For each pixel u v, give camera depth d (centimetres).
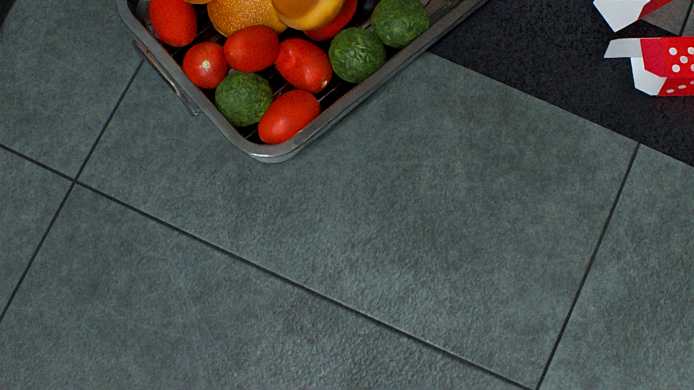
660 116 125.3
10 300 121.3
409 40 122.8
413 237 122.0
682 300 118.8
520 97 126.6
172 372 118.4
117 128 127.1
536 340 118.1
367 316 119.5
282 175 124.7
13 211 124.5
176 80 121.0
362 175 124.4
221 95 120.4
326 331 119.2
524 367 117.3
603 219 121.9
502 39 128.8
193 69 120.2
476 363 117.6
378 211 123.0
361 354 118.3
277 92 126.1
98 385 118.1
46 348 119.5
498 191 123.3
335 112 119.2
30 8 132.3
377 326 119.2
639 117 125.4
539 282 120.0
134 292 121.2
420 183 123.9
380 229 122.4
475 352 117.9
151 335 119.7
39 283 121.8
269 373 118.0
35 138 127.1
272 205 123.7
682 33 128.5
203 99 120.2
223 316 120.0
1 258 122.8
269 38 120.8
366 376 117.6
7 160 126.4
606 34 128.7
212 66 119.9
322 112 126.5
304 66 121.4
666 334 117.7
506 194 123.1
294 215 123.2
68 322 120.4
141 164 125.6
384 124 126.1
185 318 120.1
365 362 118.0
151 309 120.5
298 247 122.1
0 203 124.8
